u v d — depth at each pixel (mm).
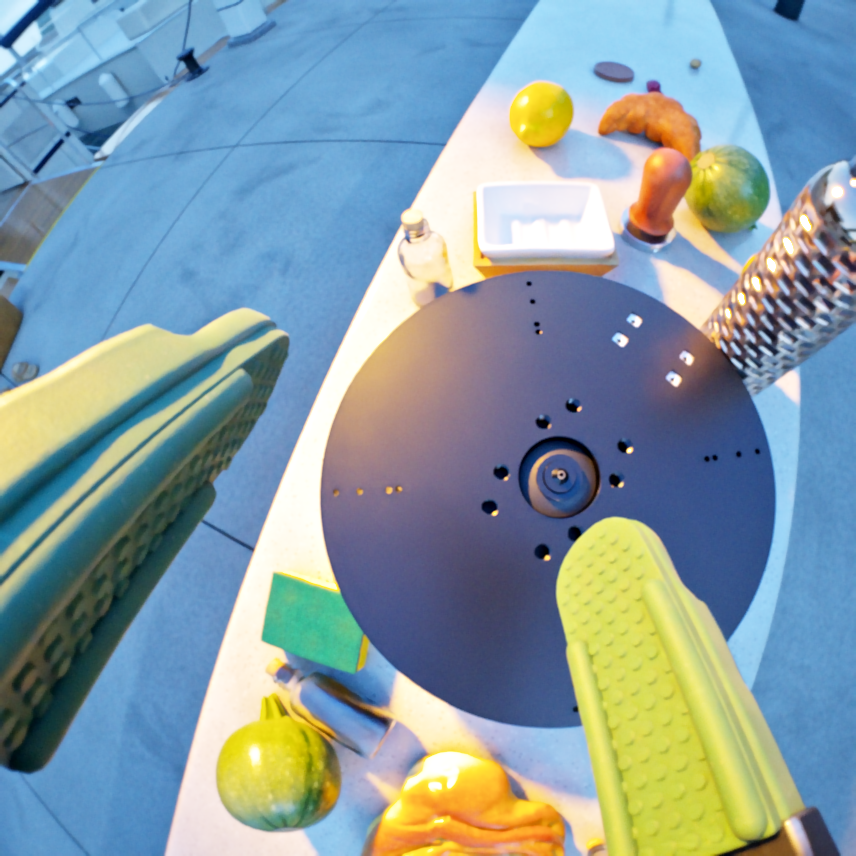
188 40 3458
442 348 262
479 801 188
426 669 200
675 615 58
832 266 126
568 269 316
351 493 240
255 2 1845
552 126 359
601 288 259
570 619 83
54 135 2167
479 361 255
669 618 58
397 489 243
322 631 255
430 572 218
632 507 211
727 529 196
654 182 275
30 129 1936
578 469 225
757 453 209
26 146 1976
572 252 298
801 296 152
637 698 56
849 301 130
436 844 177
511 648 197
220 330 53
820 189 118
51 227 1645
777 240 159
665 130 352
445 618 208
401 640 207
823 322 150
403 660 203
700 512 203
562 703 182
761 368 209
